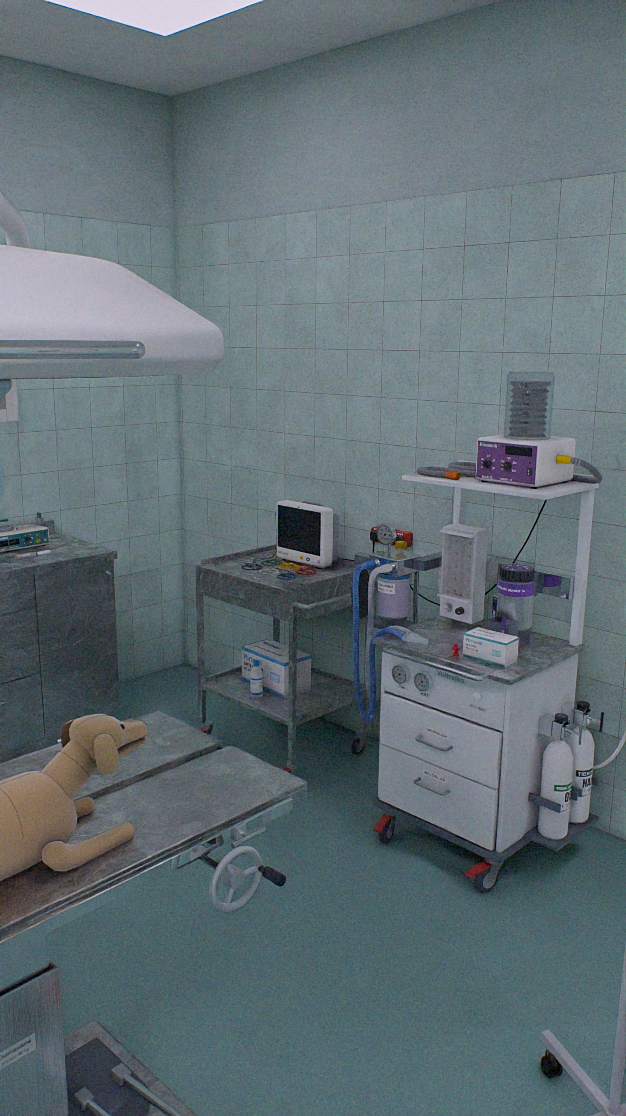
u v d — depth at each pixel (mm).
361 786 3817
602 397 3200
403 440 3857
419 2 3255
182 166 4576
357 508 4107
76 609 4033
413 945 2817
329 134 3879
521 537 3526
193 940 2831
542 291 3295
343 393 4053
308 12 3364
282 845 3367
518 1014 2532
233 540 4762
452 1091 2270
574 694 3226
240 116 4233
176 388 4873
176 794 1991
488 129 3350
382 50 3620
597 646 3372
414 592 3565
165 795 1986
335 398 4092
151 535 4921
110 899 1668
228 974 2681
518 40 3211
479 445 3013
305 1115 2196
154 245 4621
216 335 964
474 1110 2215
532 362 3370
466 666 2962
